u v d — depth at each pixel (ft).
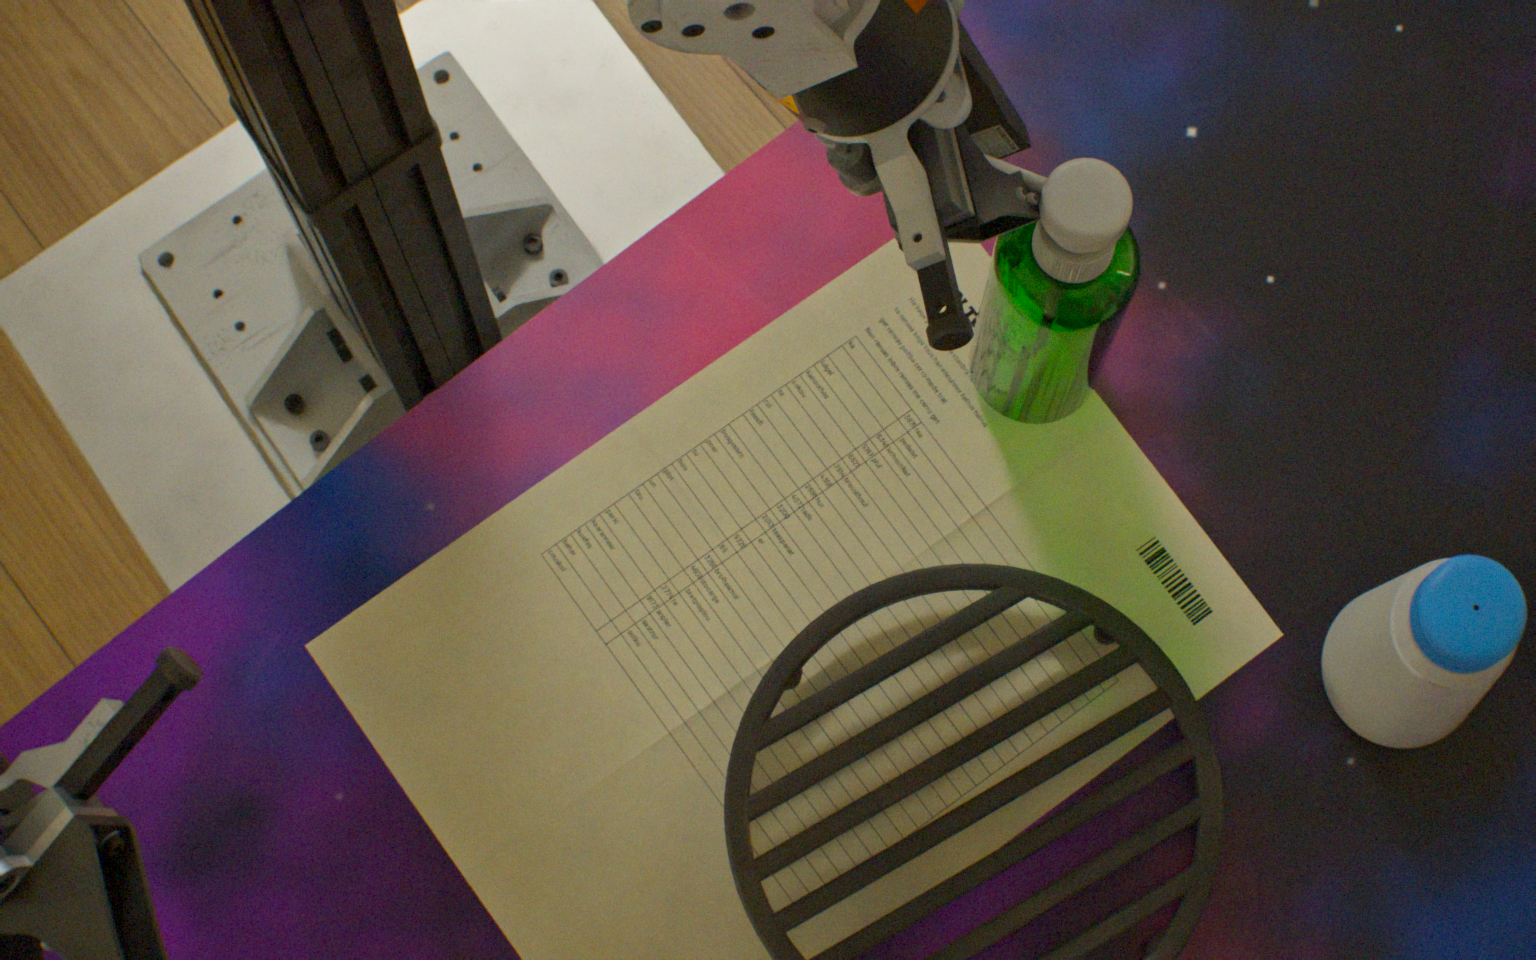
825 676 3.092
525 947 2.998
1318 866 3.052
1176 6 3.329
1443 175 3.282
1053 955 2.959
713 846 3.036
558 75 4.482
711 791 3.052
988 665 3.041
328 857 3.018
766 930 2.955
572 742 3.062
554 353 3.183
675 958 3.001
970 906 3.028
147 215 4.395
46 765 2.222
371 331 3.796
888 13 2.274
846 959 2.951
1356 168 3.280
